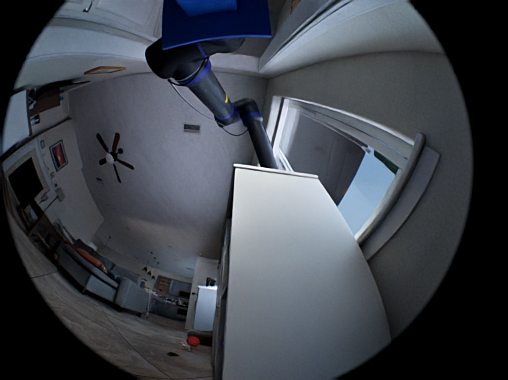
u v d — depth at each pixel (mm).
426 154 111
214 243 4038
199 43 339
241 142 2541
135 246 4832
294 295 166
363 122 392
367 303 106
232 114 879
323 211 371
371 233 240
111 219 4012
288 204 387
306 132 2631
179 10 172
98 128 2359
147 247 4674
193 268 5266
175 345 405
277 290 177
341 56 388
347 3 93
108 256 5288
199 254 4475
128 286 1122
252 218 328
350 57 345
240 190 415
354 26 164
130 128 2404
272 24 1546
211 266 3056
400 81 160
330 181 3165
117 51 564
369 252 222
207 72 478
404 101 164
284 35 456
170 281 5588
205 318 1187
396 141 243
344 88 421
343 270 198
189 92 2138
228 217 647
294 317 127
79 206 2804
